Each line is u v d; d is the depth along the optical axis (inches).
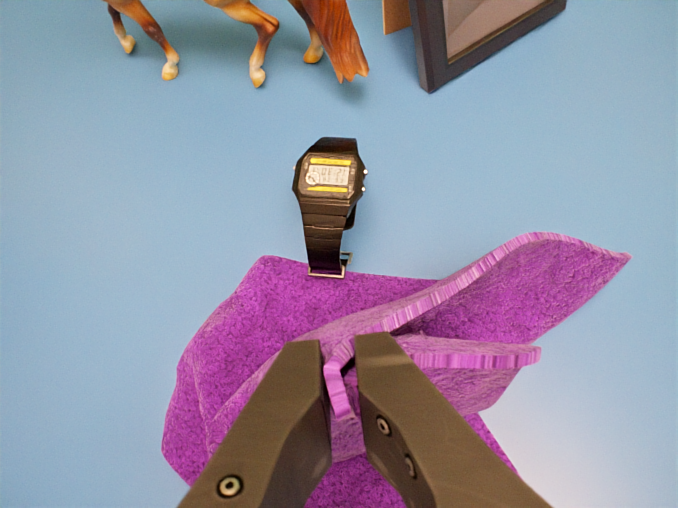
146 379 11.09
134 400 10.95
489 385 7.86
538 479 9.59
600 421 9.84
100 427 10.80
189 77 14.07
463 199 11.87
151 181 12.94
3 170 13.67
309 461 4.51
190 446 10.20
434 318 9.84
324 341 5.67
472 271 7.15
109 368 11.27
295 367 4.77
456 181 12.05
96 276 12.13
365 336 5.08
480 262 7.33
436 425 3.99
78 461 10.57
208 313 11.50
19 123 14.24
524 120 12.48
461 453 3.73
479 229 11.57
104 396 11.04
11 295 12.20
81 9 15.77
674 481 9.25
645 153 11.83
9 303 12.13
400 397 4.31
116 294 11.90
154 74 14.27
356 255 11.64
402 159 12.41
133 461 10.47
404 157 12.42
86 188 13.09
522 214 11.59
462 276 6.98
